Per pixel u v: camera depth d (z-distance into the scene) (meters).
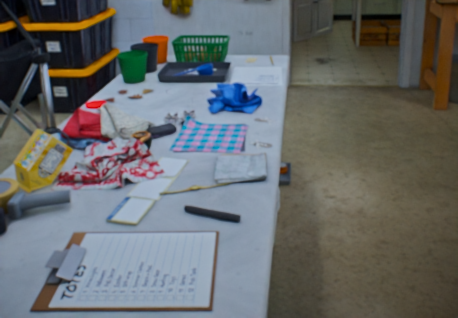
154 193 1.227
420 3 4.030
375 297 1.889
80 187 1.270
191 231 1.066
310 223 2.370
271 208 1.148
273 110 1.751
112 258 0.985
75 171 1.336
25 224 1.119
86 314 0.849
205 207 1.160
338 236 2.264
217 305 0.859
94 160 1.332
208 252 0.993
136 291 0.893
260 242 1.025
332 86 4.341
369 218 2.393
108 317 0.841
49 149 1.271
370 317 1.795
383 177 2.770
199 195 1.213
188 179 1.293
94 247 1.022
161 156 1.429
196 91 1.985
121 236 1.055
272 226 1.086
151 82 2.123
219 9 4.280
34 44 2.456
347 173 2.829
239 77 2.145
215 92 1.813
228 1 4.248
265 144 1.472
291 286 1.963
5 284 0.930
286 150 3.145
